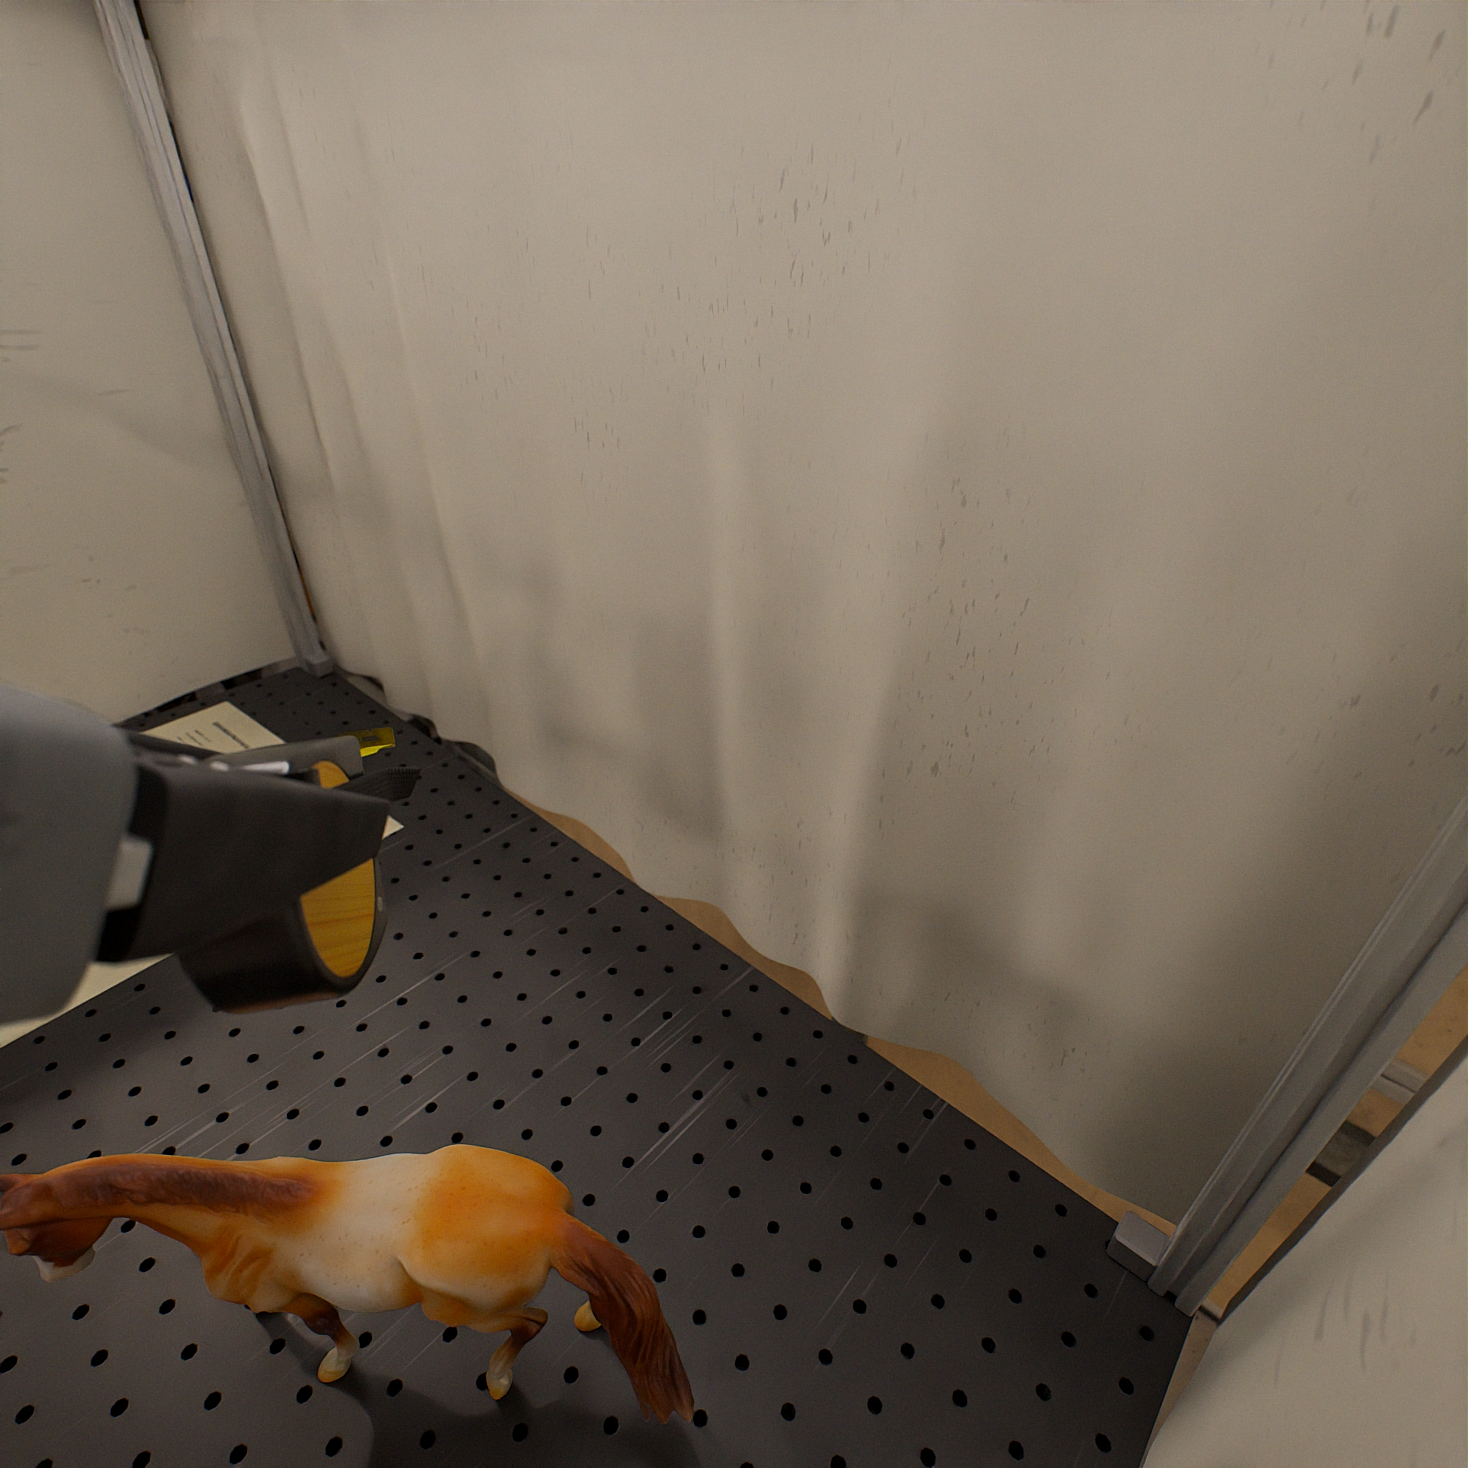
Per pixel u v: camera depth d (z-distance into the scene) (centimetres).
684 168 34.4
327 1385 33.9
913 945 44.2
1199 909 31.9
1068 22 23.8
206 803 12.9
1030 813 36.6
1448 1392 15.7
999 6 24.1
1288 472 24.3
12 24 54.5
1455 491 22.3
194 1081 45.2
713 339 37.0
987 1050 44.9
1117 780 32.1
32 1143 42.0
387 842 62.3
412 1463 31.9
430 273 47.9
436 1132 43.1
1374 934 26.3
